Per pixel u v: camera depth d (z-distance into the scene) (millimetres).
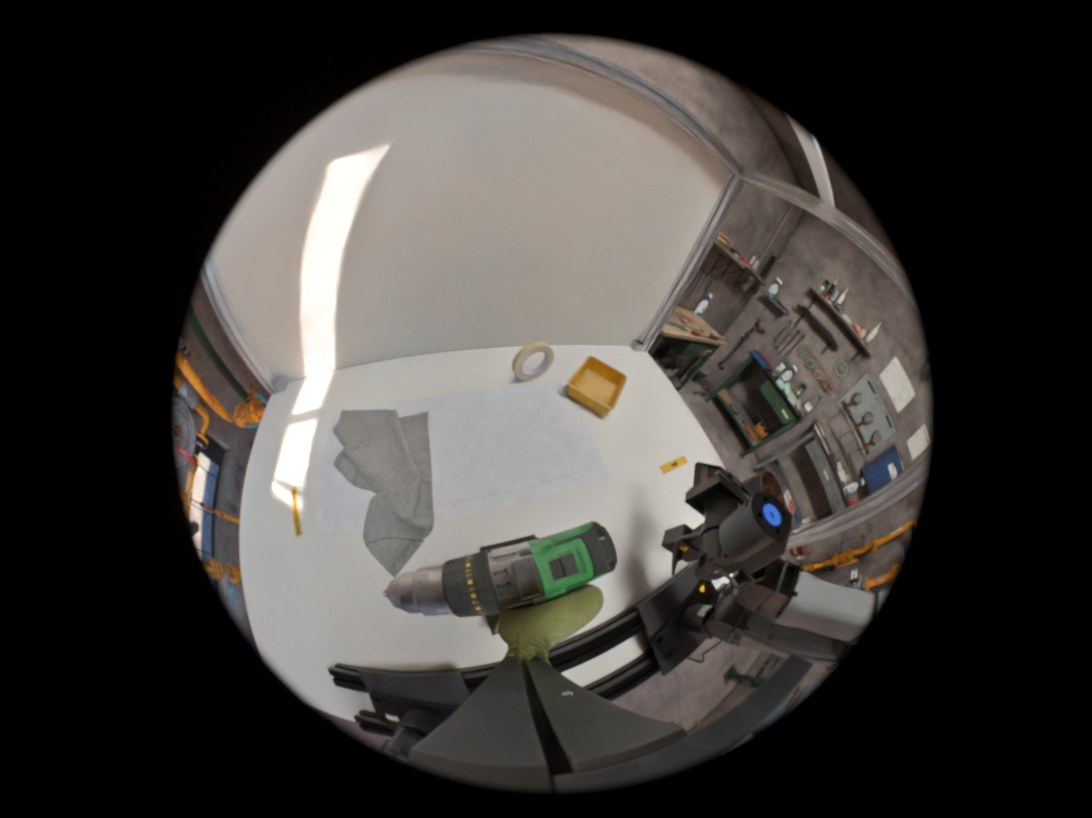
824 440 1017
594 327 666
